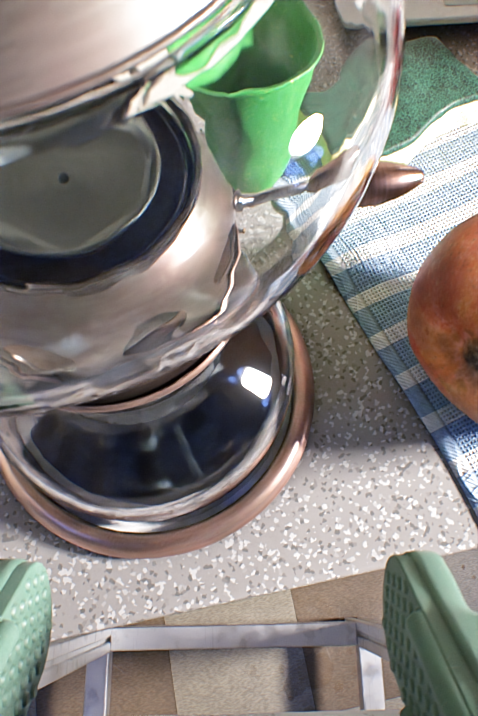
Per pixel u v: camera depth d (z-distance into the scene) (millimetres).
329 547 313
